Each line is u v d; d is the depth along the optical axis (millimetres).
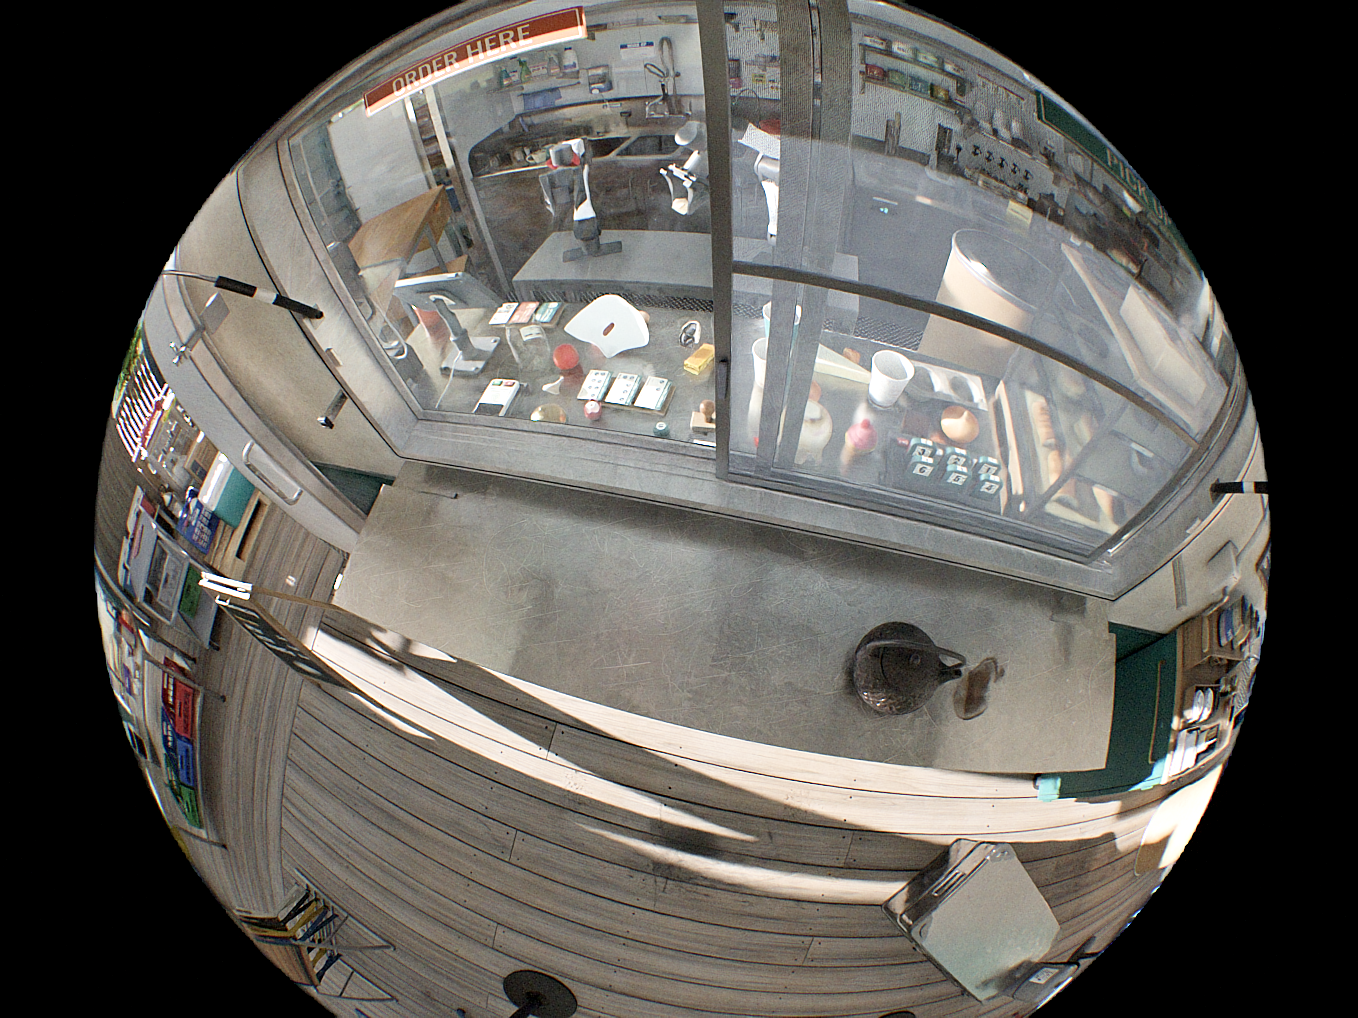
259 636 1275
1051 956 818
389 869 1347
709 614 775
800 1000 1077
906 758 652
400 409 857
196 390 579
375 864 1351
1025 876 926
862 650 682
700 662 744
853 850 1357
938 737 659
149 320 273
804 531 789
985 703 672
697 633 764
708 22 173
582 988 1147
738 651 747
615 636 769
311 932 819
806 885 1317
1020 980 668
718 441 709
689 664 743
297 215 395
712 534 864
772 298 474
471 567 836
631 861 1398
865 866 1324
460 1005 1031
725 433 688
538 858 1405
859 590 775
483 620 792
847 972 1119
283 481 947
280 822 1374
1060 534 717
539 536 854
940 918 929
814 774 1492
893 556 824
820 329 480
